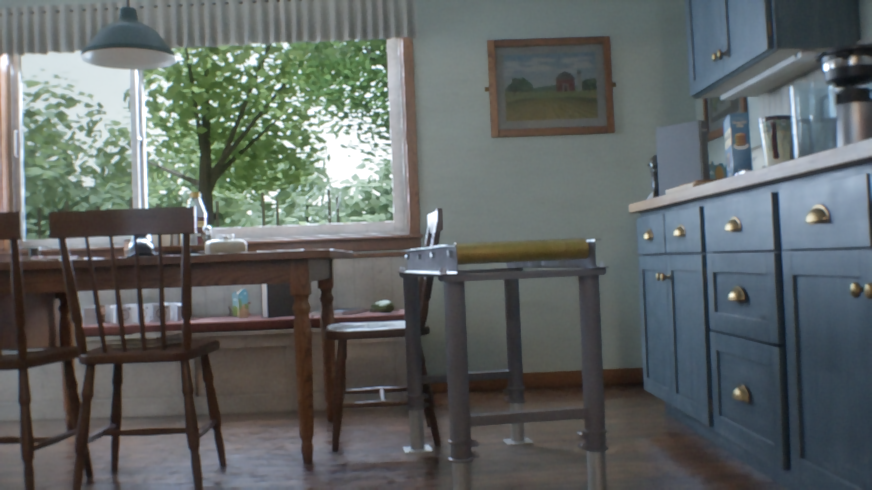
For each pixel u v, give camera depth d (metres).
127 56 3.683
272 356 4.215
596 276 2.423
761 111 3.773
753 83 3.383
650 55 4.717
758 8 2.975
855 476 1.891
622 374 4.657
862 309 1.823
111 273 3.081
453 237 4.679
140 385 4.204
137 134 4.776
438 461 3.038
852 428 1.899
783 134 2.361
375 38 4.638
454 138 4.693
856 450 1.883
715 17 3.435
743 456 2.828
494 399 4.330
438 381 3.235
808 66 3.198
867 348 1.807
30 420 2.645
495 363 4.663
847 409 1.921
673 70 4.716
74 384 2.953
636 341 4.675
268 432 3.694
